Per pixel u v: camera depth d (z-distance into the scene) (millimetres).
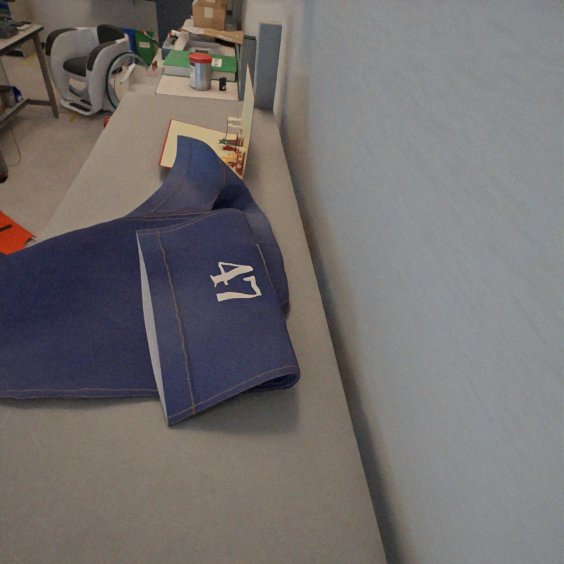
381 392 293
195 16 2249
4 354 301
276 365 286
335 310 412
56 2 6056
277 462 267
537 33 155
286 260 431
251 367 286
